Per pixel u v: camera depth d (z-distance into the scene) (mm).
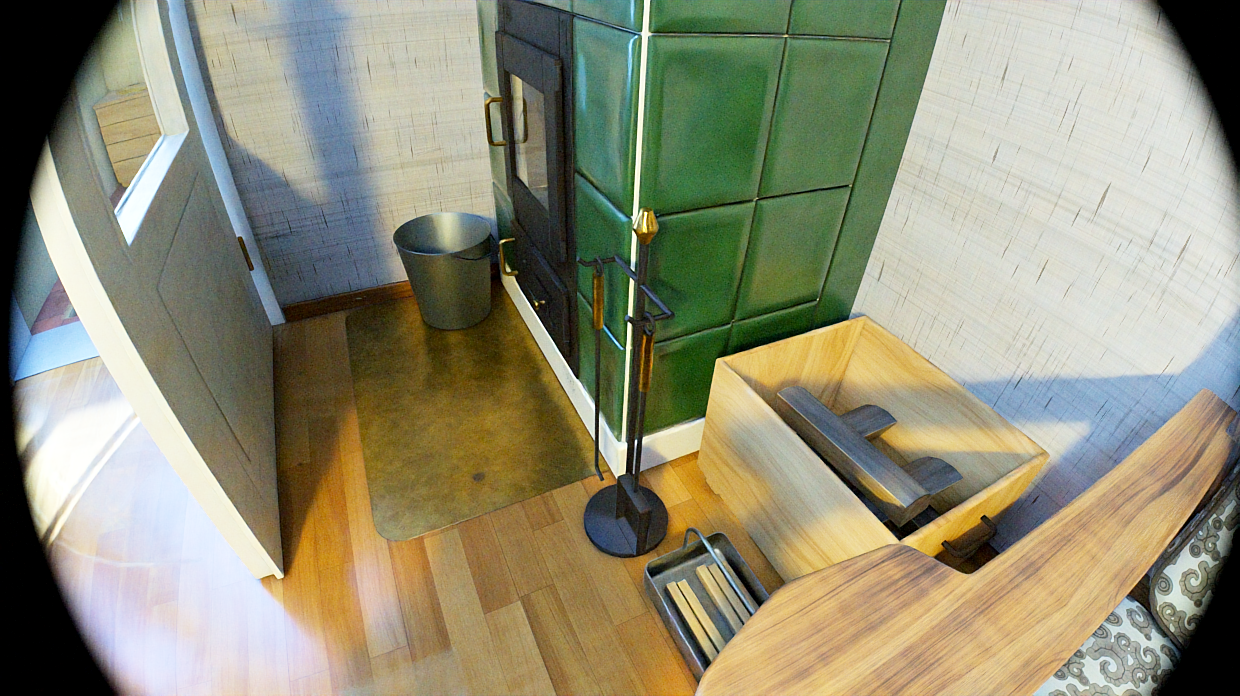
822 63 787
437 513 1067
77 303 542
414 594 932
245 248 1355
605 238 917
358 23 1214
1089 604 353
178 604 862
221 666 790
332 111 1301
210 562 936
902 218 1023
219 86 1146
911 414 1066
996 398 931
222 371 918
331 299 1568
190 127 1068
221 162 1232
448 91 1404
